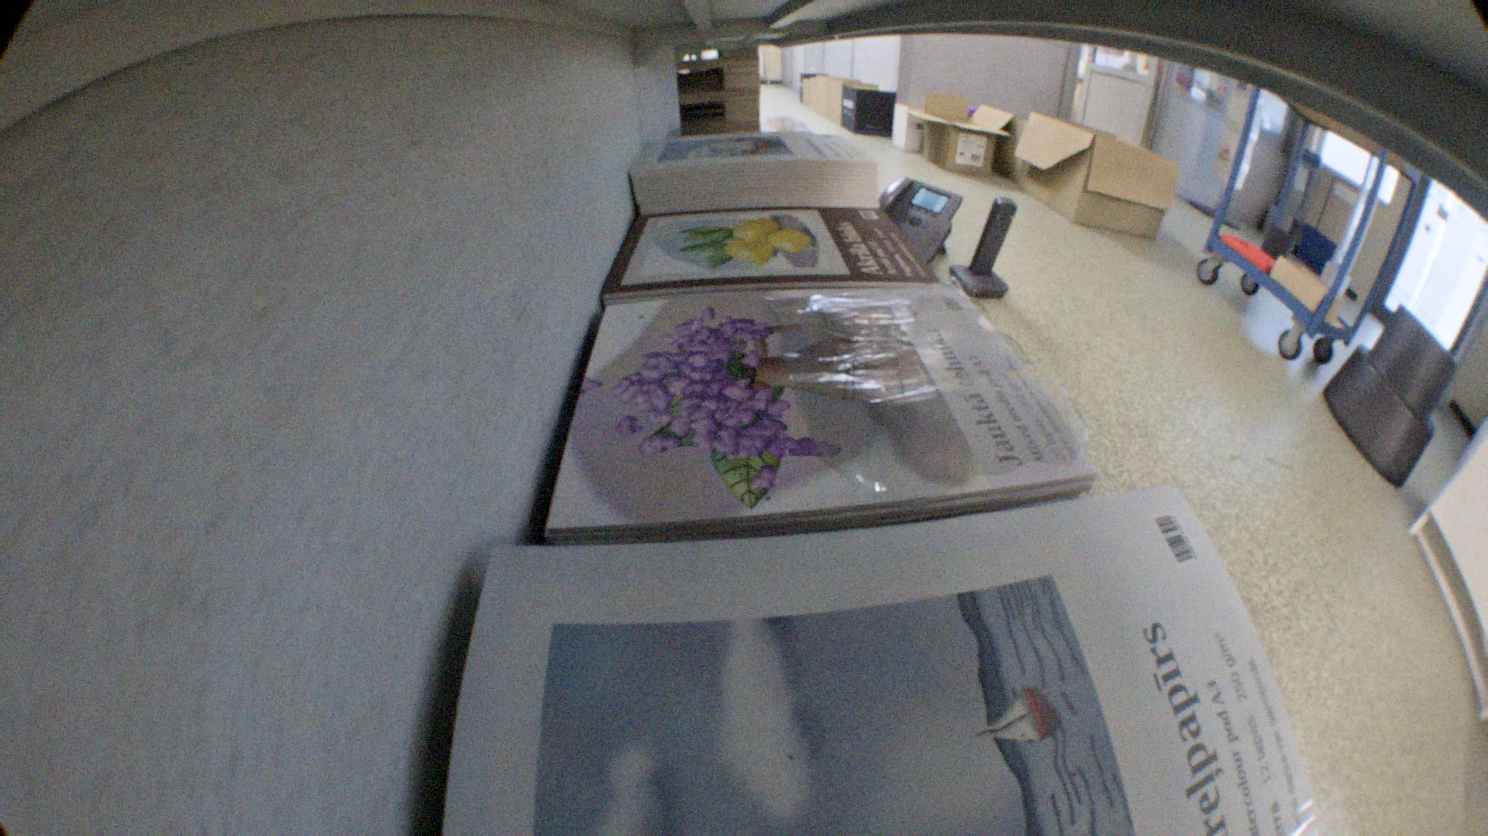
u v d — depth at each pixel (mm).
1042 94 2088
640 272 566
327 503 129
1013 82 2058
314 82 91
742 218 697
